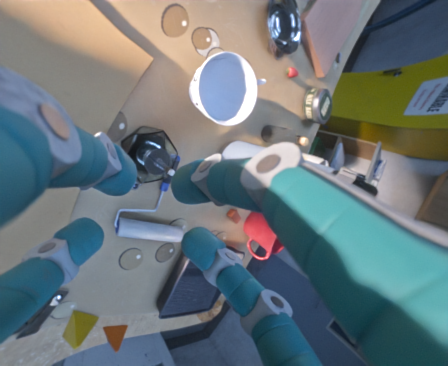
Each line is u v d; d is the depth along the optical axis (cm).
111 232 26.9
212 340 226.3
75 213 22.3
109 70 17.5
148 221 30.4
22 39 13.3
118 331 33.0
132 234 26.4
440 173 125.2
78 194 20.5
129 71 18.9
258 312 6.9
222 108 27.9
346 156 186.6
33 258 5.4
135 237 27.1
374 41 192.8
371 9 49.2
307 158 39.7
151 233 28.5
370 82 141.3
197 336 225.8
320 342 145.3
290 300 181.2
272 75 34.7
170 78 23.8
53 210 18.9
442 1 165.5
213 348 215.7
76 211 22.3
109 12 16.4
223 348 210.7
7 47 13.1
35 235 18.4
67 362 97.1
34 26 13.4
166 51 21.7
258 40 29.3
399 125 117.8
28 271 5.0
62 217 19.9
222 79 26.3
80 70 15.7
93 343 31.5
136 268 32.1
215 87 27.1
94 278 27.2
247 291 7.6
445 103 105.3
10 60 13.3
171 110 25.9
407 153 138.9
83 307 27.4
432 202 105.9
